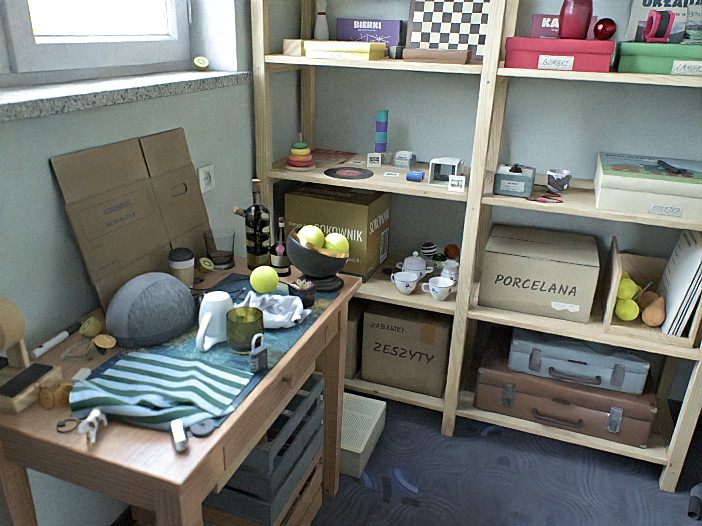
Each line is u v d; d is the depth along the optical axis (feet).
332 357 5.409
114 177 4.497
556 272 6.095
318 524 5.745
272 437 5.615
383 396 7.172
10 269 3.854
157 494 3.138
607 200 5.554
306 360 4.632
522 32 6.482
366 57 5.809
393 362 7.132
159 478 2.926
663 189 5.343
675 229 6.660
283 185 7.564
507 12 6.281
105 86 4.456
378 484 6.269
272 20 6.601
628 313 6.087
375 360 7.214
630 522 5.887
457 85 6.926
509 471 6.513
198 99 5.517
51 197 4.076
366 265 6.918
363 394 7.782
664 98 6.234
